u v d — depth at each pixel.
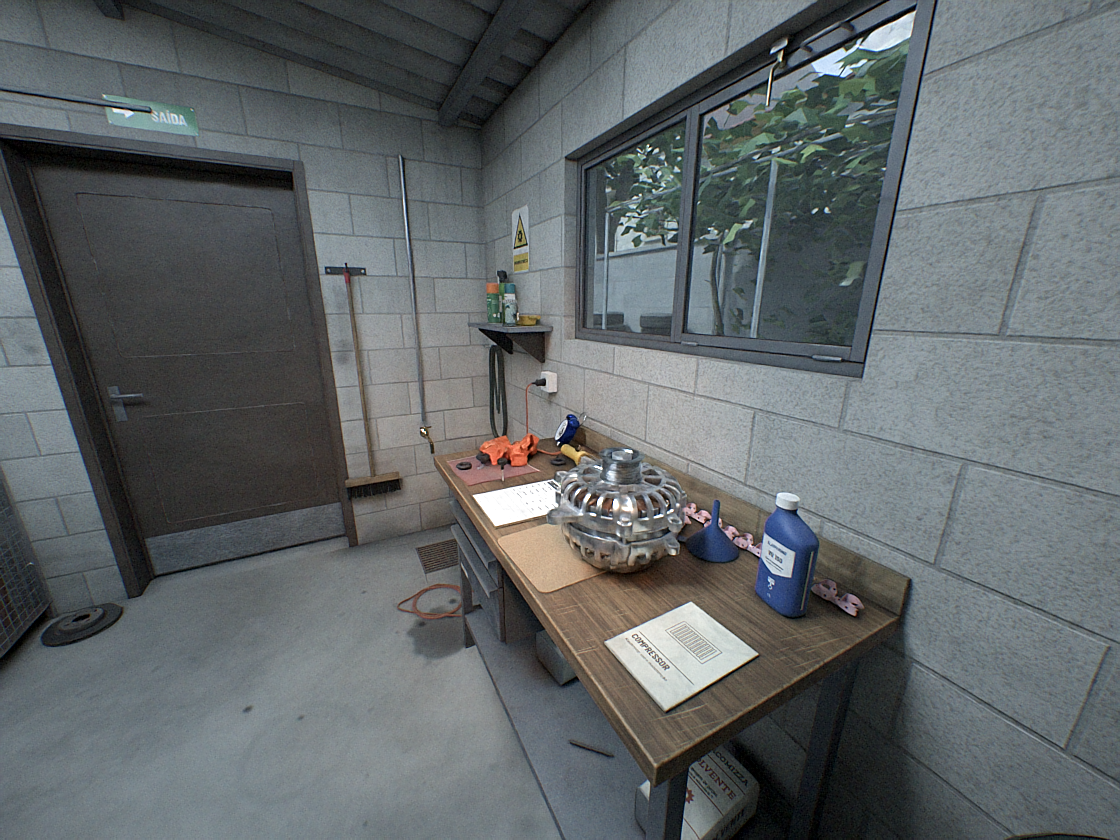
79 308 1.955
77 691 1.652
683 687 0.648
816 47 0.867
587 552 0.946
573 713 1.372
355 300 2.320
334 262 2.233
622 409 1.527
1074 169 0.561
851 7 0.803
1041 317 0.603
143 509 2.243
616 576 0.920
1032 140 0.590
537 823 1.230
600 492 0.873
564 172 1.668
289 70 1.969
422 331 2.520
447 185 2.391
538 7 1.478
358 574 2.364
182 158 1.874
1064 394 0.594
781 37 0.914
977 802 0.743
